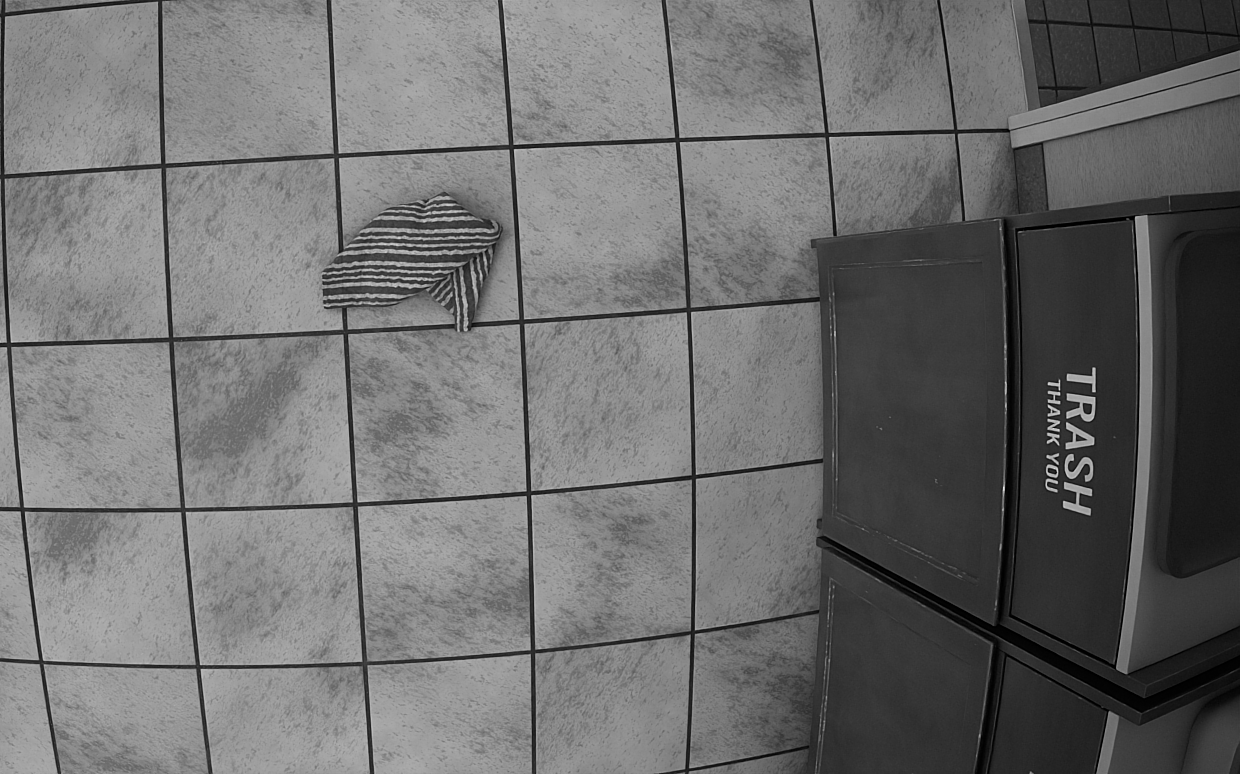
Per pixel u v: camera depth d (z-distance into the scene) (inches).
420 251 76.43
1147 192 60.13
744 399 77.50
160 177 78.47
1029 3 79.58
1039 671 43.38
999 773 45.43
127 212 78.30
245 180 78.45
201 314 77.84
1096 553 39.81
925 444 58.34
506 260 78.12
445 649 76.31
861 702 64.64
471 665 76.23
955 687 51.54
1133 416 37.81
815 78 79.03
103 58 78.98
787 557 76.72
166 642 76.29
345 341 77.82
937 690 53.73
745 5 79.36
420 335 77.78
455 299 77.02
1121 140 63.04
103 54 79.00
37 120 78.69
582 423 77.40
